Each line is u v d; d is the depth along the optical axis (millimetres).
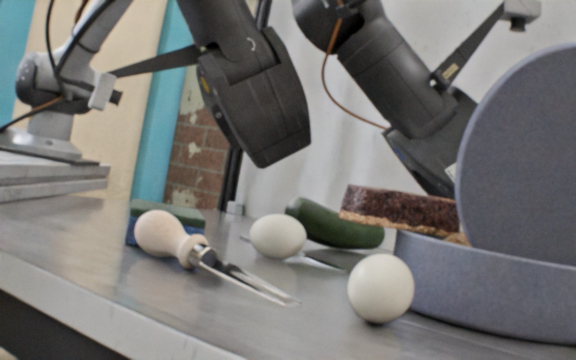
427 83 656
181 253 505
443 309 482
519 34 891
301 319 416
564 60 450
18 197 734
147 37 2517
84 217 709
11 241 483
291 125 698
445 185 618
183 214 596
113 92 692
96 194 2453
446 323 486
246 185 1158
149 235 525
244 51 679
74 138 2346
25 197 756
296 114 698
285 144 703
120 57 2440
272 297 454
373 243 884
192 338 331
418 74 655
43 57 924
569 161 472
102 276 429
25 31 2081
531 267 458
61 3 2217
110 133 2460
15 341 445
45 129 942
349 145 1041
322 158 1070
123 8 903
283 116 693
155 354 345
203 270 505
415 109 652
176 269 508
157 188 2605
